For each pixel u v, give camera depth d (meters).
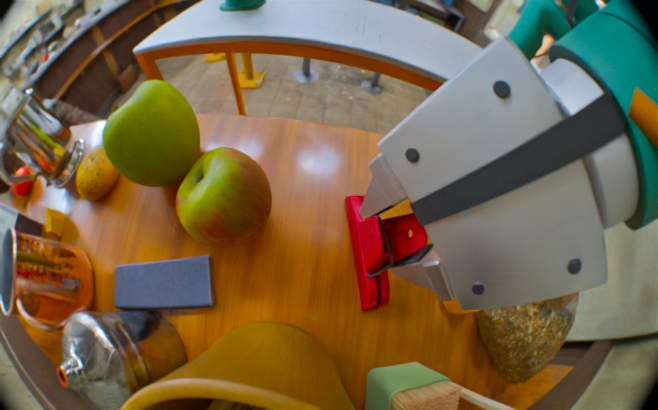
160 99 0.111
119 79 1.188
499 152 0.052
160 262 0.151
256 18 0.307
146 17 1.128
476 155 0.059
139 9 0.972
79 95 0.825
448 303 0.165
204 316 0.145
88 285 0.118
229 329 0.145
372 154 0.220
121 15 0.804
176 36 0.271
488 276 0.068
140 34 1.218
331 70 1.663
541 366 0.094
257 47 0.303
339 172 0.206
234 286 0.158
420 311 0.168
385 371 0.135
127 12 0.850
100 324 0.065
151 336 0.100
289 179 0.197
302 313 0.158
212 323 0.144
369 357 0.150
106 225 0.153
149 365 0.080
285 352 0.082
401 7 0.890
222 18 0.305
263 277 0.164
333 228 0.186
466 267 0.076
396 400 0.096
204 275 0.152
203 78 1.480
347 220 0.190
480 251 0.069
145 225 0.162
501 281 0.063
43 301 0.056
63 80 0.570
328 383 0.066
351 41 0.293
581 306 0.176
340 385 0.078
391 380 0.117
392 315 0.165
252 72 1.405
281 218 0.183
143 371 0.072
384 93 1.631
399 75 0.324
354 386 0.139
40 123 0.078
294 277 0.167
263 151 0.205
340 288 0.169
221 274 0.160
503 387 0.138
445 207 0.074
